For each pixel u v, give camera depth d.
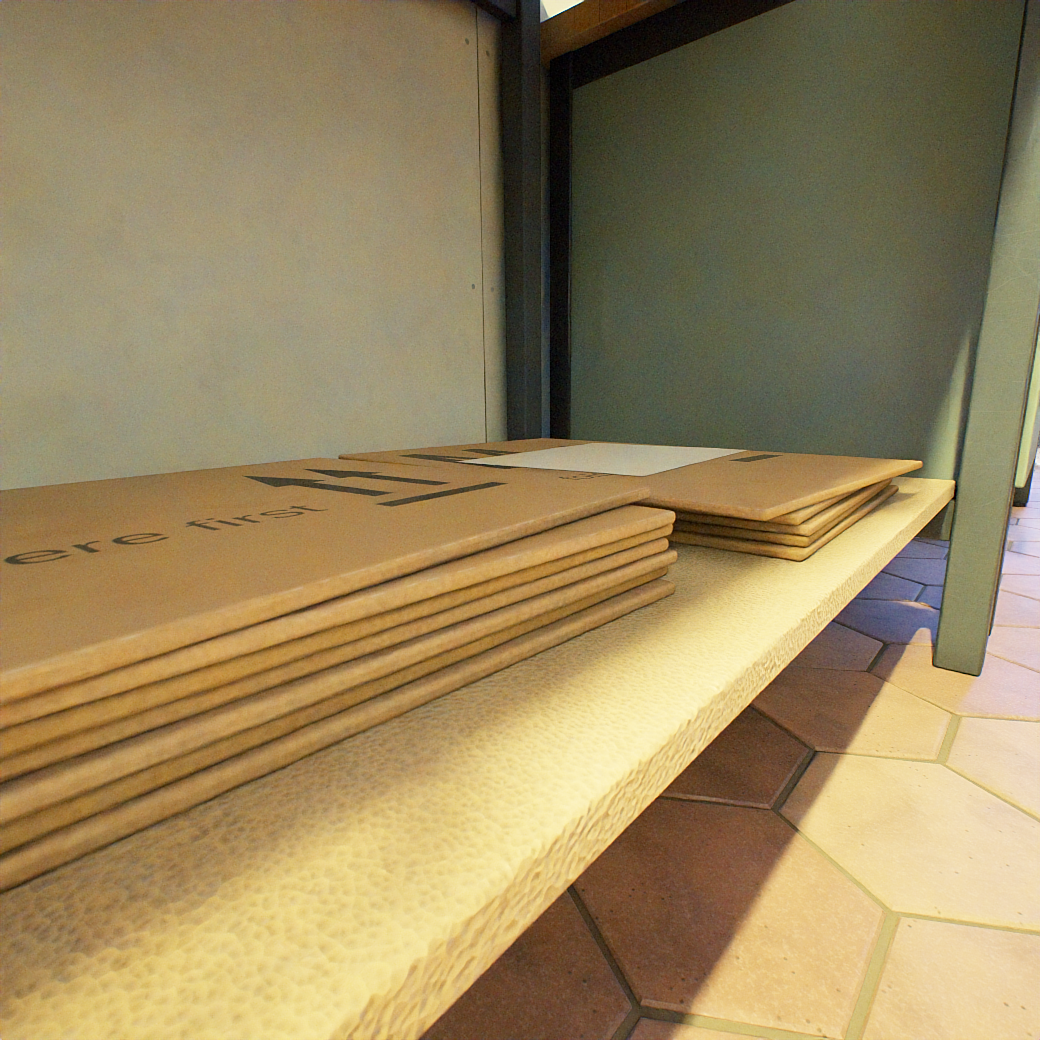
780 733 0.507
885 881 0.354
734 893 0.346
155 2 0.550
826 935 0.319
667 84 0.803
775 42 0.714
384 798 0.139
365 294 0.751
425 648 0.179
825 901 0.340
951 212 0.635
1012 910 0.333
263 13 0.620
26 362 0.514
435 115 0.795
